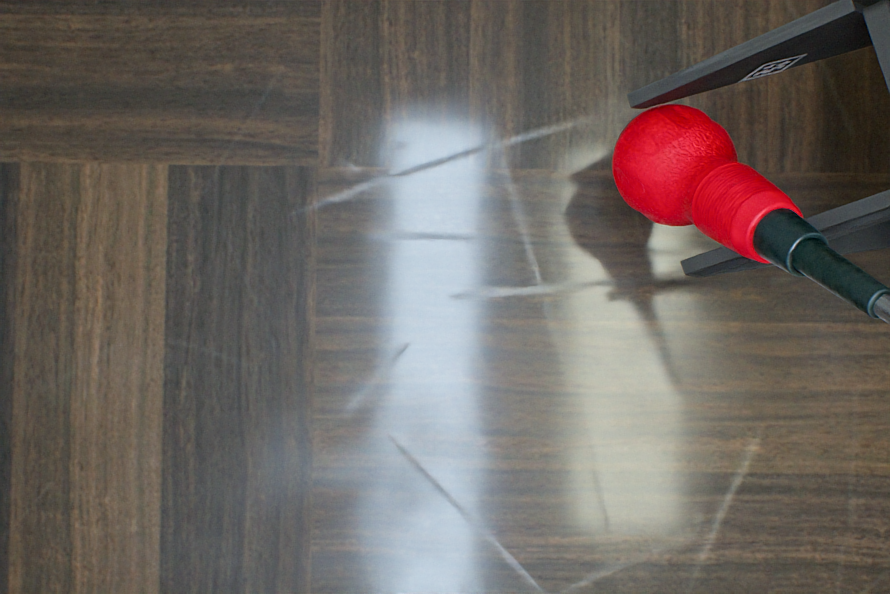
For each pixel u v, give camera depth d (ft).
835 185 1.500
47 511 1.492
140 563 1.488
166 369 1.497
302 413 1.494
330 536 1.488
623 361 1.494
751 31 1.508
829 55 1.266
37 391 1.497
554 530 1.487
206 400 1.495
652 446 1.490
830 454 1.488
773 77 1.506
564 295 1.497
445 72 1.509
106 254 1.503
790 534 1.484
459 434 1.492
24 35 1.514
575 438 1.491
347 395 1.494
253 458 1.492
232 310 1.499
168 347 1.498
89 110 1.510
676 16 1.509
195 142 1.507
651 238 1.499
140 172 1.507
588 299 1.497
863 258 1.496
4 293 1.502
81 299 1.501
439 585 1.485
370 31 1.511
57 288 1.502
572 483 1.489
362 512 1.489
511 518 1.487
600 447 1.490
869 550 1.483
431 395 1.494
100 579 1.488
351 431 1.493
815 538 1.484
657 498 1.487
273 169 1.506
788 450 1.488
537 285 1.498
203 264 1.502
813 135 1.503
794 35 1.119
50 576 1.489
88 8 1.515
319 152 1.506
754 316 1.495
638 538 1.485
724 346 1.494
